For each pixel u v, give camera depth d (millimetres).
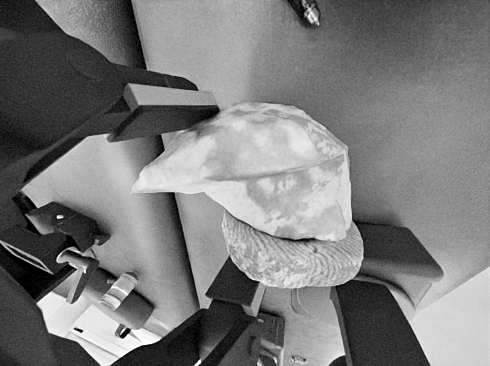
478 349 548
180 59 112
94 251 345
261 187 63
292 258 55
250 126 52
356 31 81
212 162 53
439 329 673
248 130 52
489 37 71
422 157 100
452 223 116
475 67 76
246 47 96
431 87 84
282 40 90
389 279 103
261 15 87
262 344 229
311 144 51
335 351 276
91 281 362
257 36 92
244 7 88
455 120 88
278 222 61
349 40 83
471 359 560
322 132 60
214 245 214
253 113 62
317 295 124
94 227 269
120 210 236
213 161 53
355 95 94
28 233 230
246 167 51
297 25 86
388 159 105
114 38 138
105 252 330
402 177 109
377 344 73
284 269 55
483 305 558
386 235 117
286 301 230
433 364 669
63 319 1927
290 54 92
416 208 117
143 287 382
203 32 99
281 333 233
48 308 1857
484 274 571
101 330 1890
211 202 174
